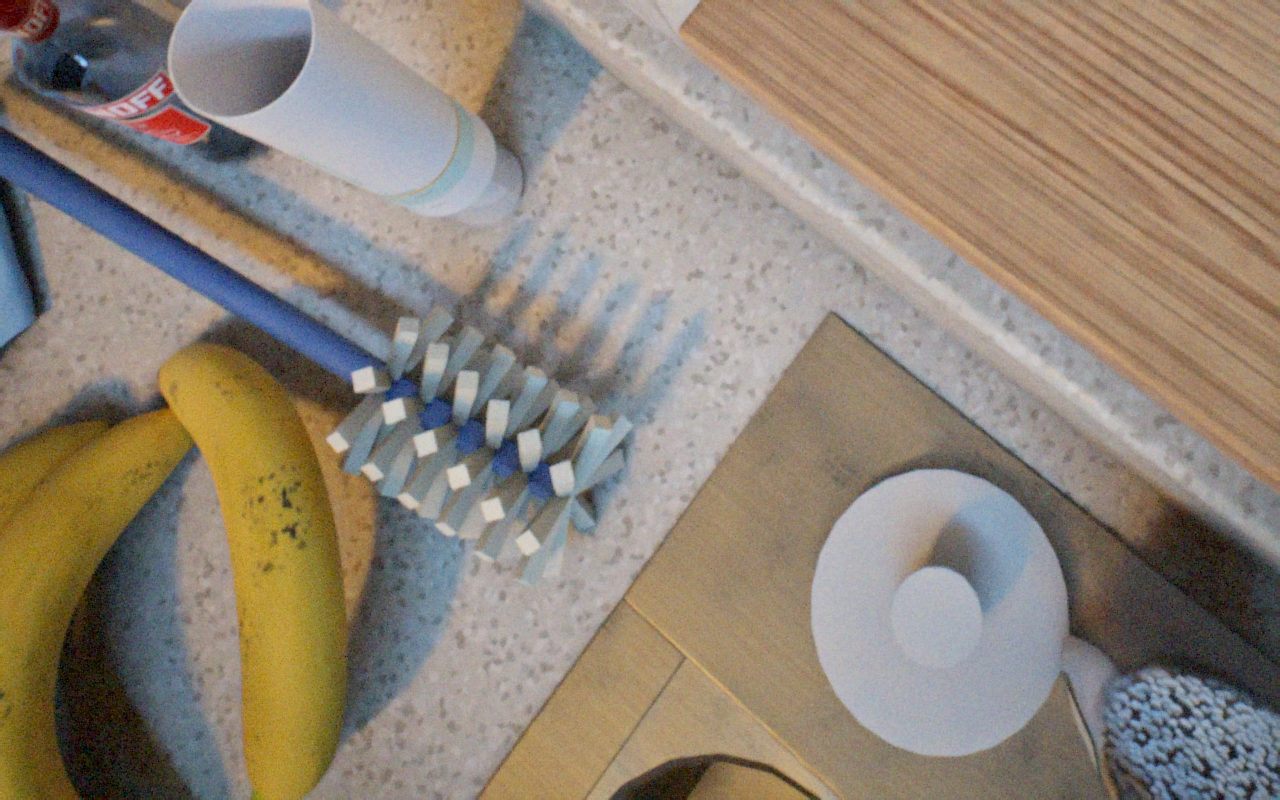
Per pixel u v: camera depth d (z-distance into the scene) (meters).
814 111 0.274
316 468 0.435
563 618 0.455
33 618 0.427
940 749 0.420
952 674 0.424
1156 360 0.251
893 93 0.274
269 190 0.519
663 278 0.490
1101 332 0.254
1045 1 0.277
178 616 0.469
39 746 0.417
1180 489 0.373
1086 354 0.370
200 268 0.474
